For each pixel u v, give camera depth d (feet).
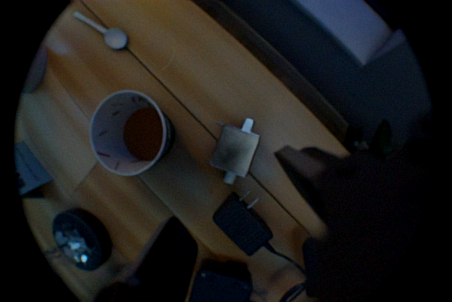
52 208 0.858
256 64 0.756
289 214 0.781
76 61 0.818
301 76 3.642
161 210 0.808
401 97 1.990
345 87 2.810
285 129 0.756
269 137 0.762
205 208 0.793
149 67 0.790
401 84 1.853
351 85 2.653
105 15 0.799
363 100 2.676
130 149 0.787
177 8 0.772
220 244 0.793
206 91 0.775
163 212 0.808
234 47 0.760
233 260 0.791
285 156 0.212
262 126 0.763
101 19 0.802
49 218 0.863
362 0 2.058
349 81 2.623
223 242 0.792
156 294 0.170
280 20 2.774
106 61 0.805
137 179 0.812
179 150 0.792
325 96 3.524
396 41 1.635
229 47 0.762
